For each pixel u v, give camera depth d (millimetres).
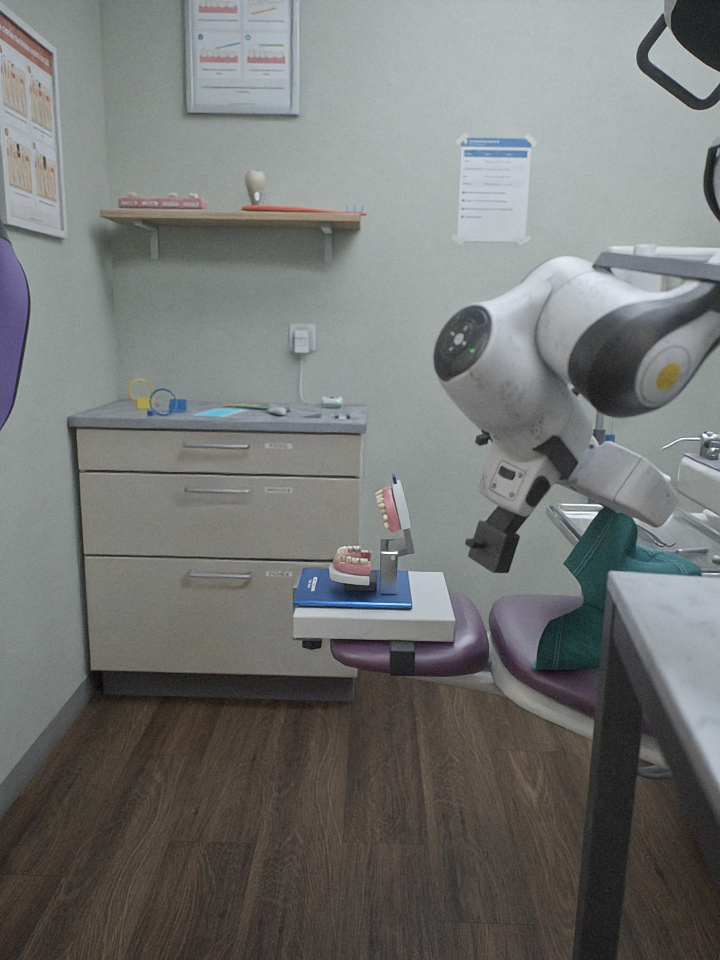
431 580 1064
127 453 2077
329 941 1412
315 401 2455
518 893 1540
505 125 2265
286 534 2116
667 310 584
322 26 2219
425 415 2457
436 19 2209
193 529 2119
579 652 880
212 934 1423
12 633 1772
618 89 2238
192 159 2305
